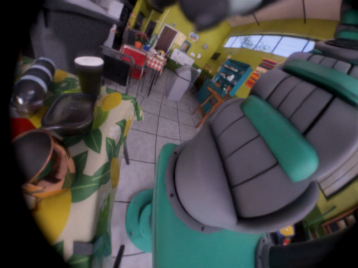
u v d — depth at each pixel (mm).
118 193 352
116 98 228
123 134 222
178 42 3225
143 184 547
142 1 1378
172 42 3161
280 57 1126
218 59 3371
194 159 77
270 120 54
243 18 1987
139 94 1368
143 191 477
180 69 1670
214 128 113
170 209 65
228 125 93
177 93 1878
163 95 1893
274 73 68
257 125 66
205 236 51
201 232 54
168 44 3214
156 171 119
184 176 77
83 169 59
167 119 1423
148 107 1312
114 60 332
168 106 1712
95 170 78
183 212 67
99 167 88
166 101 1795
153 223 56
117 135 169
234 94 2204
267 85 70
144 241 189
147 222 277
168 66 3932
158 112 1396
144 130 978
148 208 356
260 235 58
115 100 220
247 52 2017
